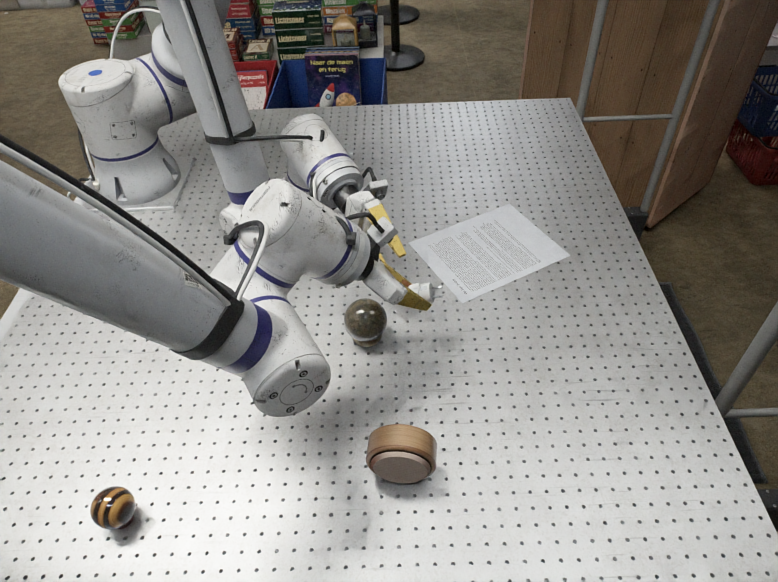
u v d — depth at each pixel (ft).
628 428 3.118
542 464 2.987
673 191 8.447
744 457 6.173
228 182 3.561
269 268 2.498
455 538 2.737
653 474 2.931
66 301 1.661
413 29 14.560
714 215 9.073
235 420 3.226
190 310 1.900
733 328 7.463
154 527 2.817
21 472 3.043
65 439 3.174
